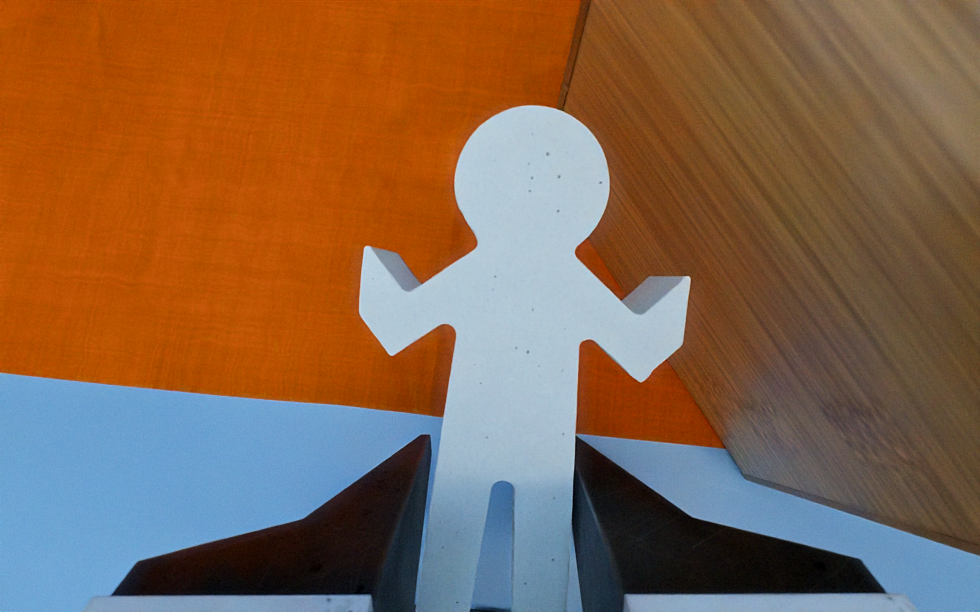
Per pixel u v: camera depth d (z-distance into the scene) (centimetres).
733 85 9.6
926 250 7.9
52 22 23.3
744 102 9.6
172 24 23.3
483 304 10.8
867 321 9.8
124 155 22.3
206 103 22.7
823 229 9.6
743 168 10.6
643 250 17.2
